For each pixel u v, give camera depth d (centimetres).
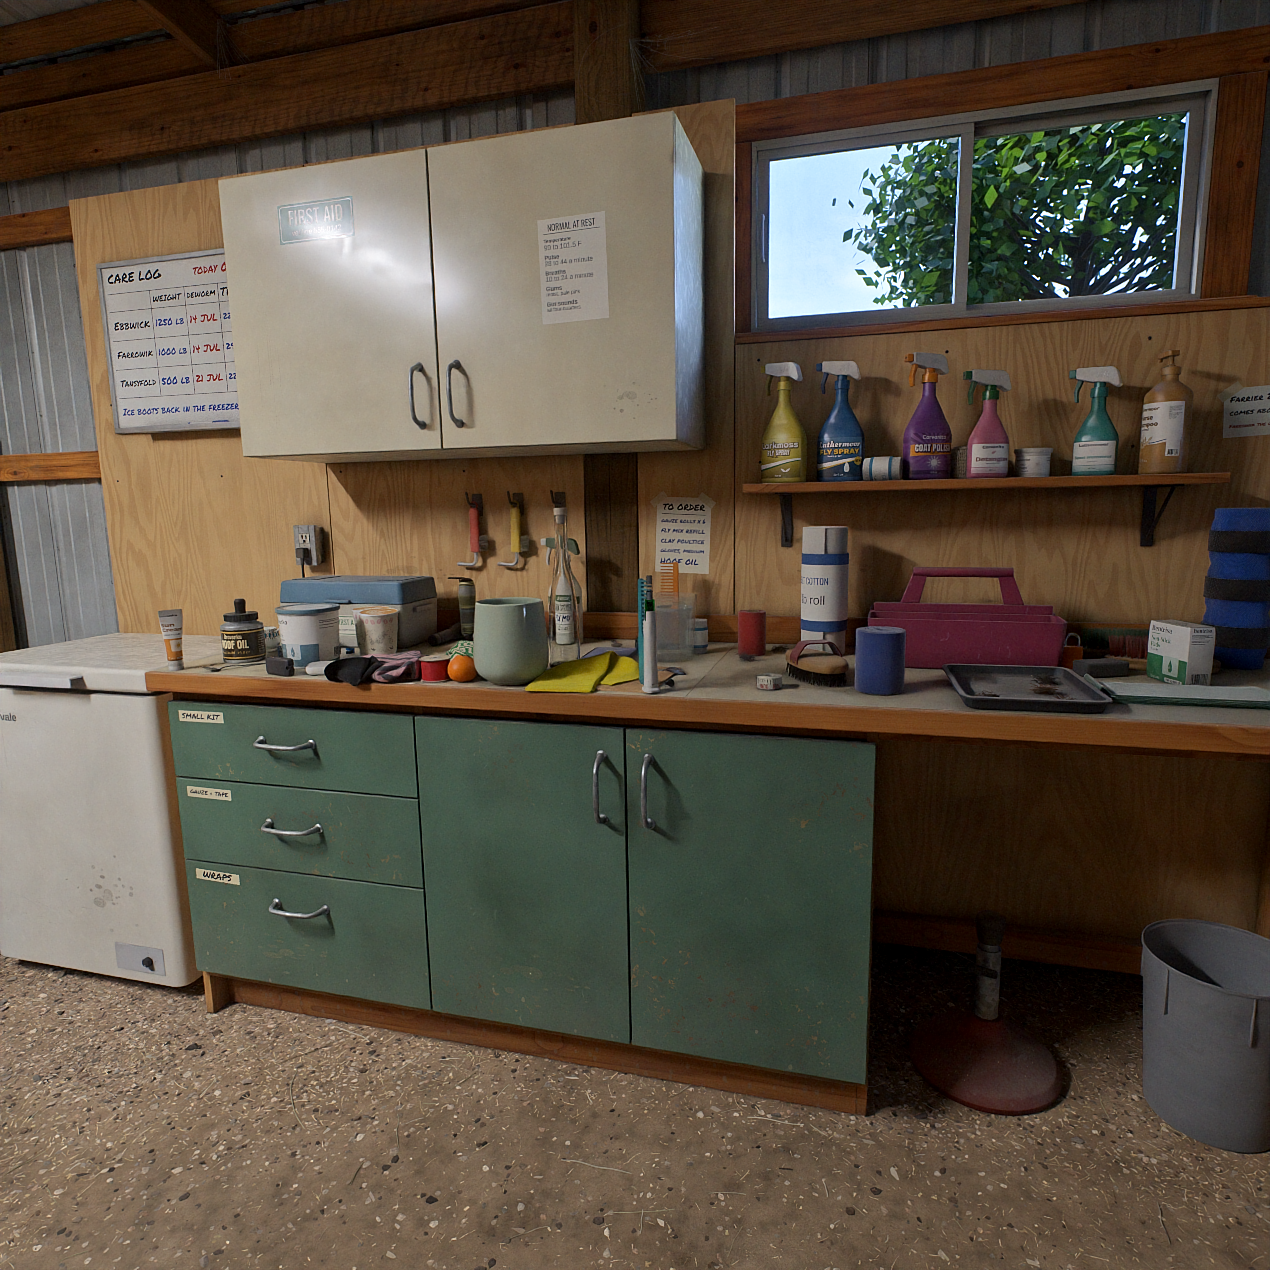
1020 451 171.5
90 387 270.7
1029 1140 152.2
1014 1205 138.3
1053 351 175.8
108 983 208.4
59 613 288.5
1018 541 183.5
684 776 150.2
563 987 164.5
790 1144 152.1
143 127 239.8
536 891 162.7
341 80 220.8
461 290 176.8
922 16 181.4
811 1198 140.2
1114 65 176.3
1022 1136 153.0
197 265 229.4
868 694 146.1
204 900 187.2
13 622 295.4
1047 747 134.1
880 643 143.3
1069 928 193.6
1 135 254.0
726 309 193.0
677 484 202.7
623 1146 152.3
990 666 158.2
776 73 198.9
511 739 158.9
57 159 249.8
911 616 176.9
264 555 239.6
